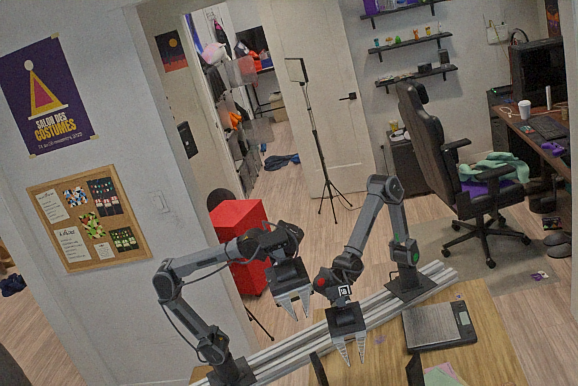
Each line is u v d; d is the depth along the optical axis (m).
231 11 7.698
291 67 3.875
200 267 1.256
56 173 2.250
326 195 4.760
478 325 1.423
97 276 2.494
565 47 1.898
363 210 1.410
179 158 2.186
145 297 2.523
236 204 3.561
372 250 3.670
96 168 2.207
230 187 4.878
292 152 6.318
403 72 4.259
